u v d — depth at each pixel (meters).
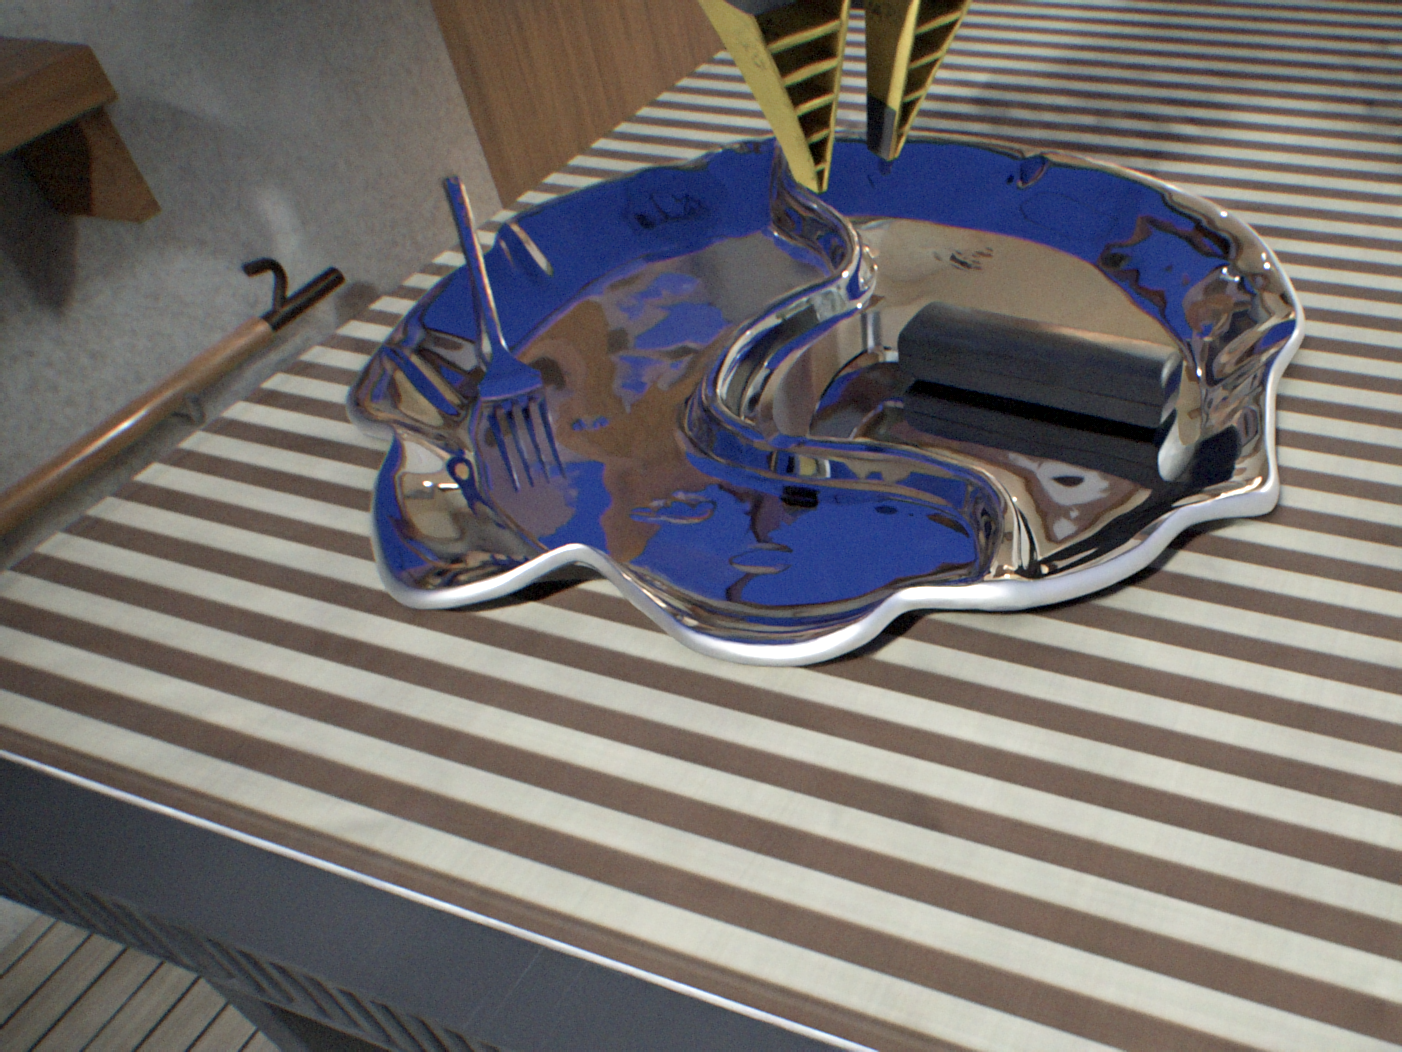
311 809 0.361
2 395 1.135
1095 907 0.322
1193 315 0.506
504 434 0.485
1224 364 0.475
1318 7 0.775
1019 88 0.712
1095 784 0.350
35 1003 1.207
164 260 1.255
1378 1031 0.293
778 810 0.350
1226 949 0.311
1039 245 0.568
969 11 0.808
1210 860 0.330
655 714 0.380
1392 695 0.367
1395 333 0.506
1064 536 0.421
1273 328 0.463
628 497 0.452
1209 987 0.303
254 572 0.440
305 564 0.442
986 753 0.361
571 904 0.332
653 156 0.675
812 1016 0.304
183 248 1.272
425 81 1.524
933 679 0.383
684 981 0.313
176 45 1.218
